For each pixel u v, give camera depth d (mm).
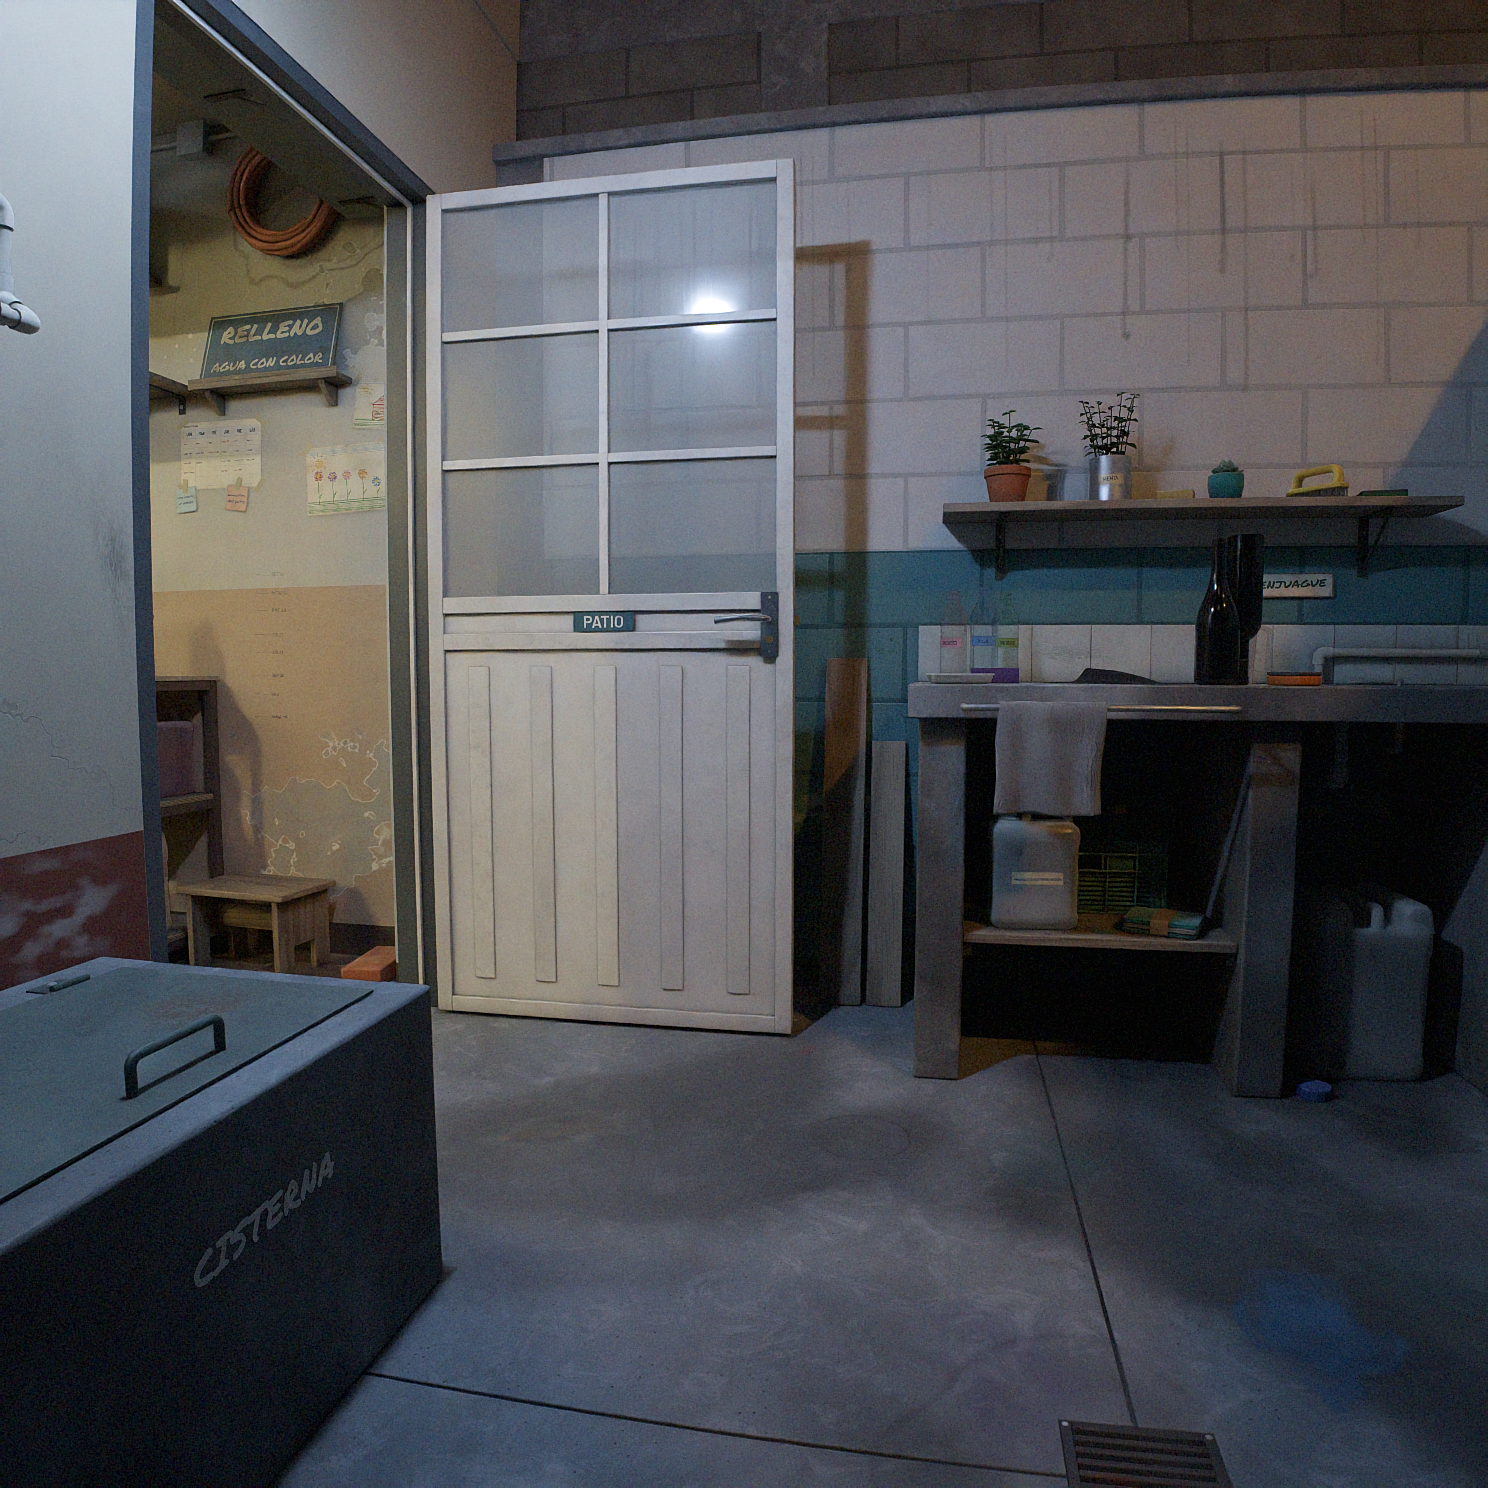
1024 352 2491
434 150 2389
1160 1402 1112
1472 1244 1402
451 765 2426
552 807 2382
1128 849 2196
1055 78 2583
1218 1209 1535
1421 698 1799
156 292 2965
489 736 2398
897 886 2561
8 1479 678
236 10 1667
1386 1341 1198
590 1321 1276
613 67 2815
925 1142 1788
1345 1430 1050
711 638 2278
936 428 2546
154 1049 967
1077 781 1875
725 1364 1194
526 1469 1020
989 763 2581
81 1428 748
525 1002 2424
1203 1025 2190
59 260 1340
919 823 2042
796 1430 1082
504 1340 1234
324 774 2961
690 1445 1059
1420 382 2313
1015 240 2475
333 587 2912
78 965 1392
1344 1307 1272
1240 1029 1945
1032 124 2444
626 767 2347
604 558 2313
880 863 2576
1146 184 2402
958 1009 2052
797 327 2597
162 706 3059
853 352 2574
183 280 2944
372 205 2654
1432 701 1795
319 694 2945
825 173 2554
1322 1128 1806
